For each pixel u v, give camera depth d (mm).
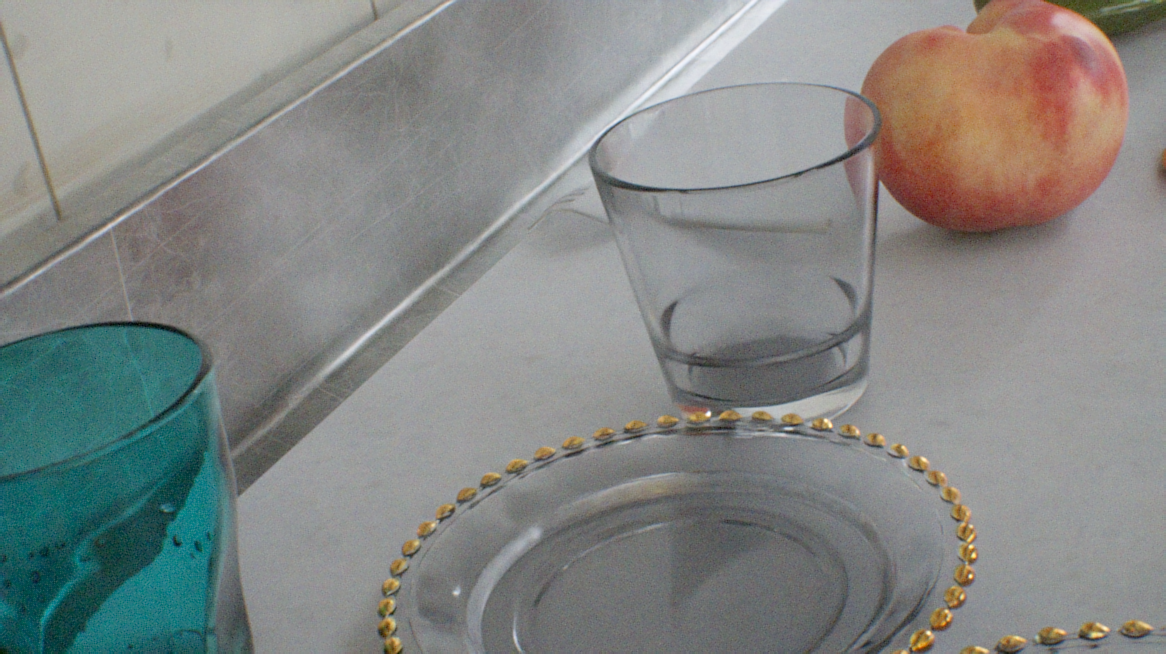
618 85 888
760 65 919
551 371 659
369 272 714
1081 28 669
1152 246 670
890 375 616
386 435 636
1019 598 496
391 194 724
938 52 664
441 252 758
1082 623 482
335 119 689
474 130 775
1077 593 494
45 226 618
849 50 917
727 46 965
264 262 656
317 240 683
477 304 720
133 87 652
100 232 583
